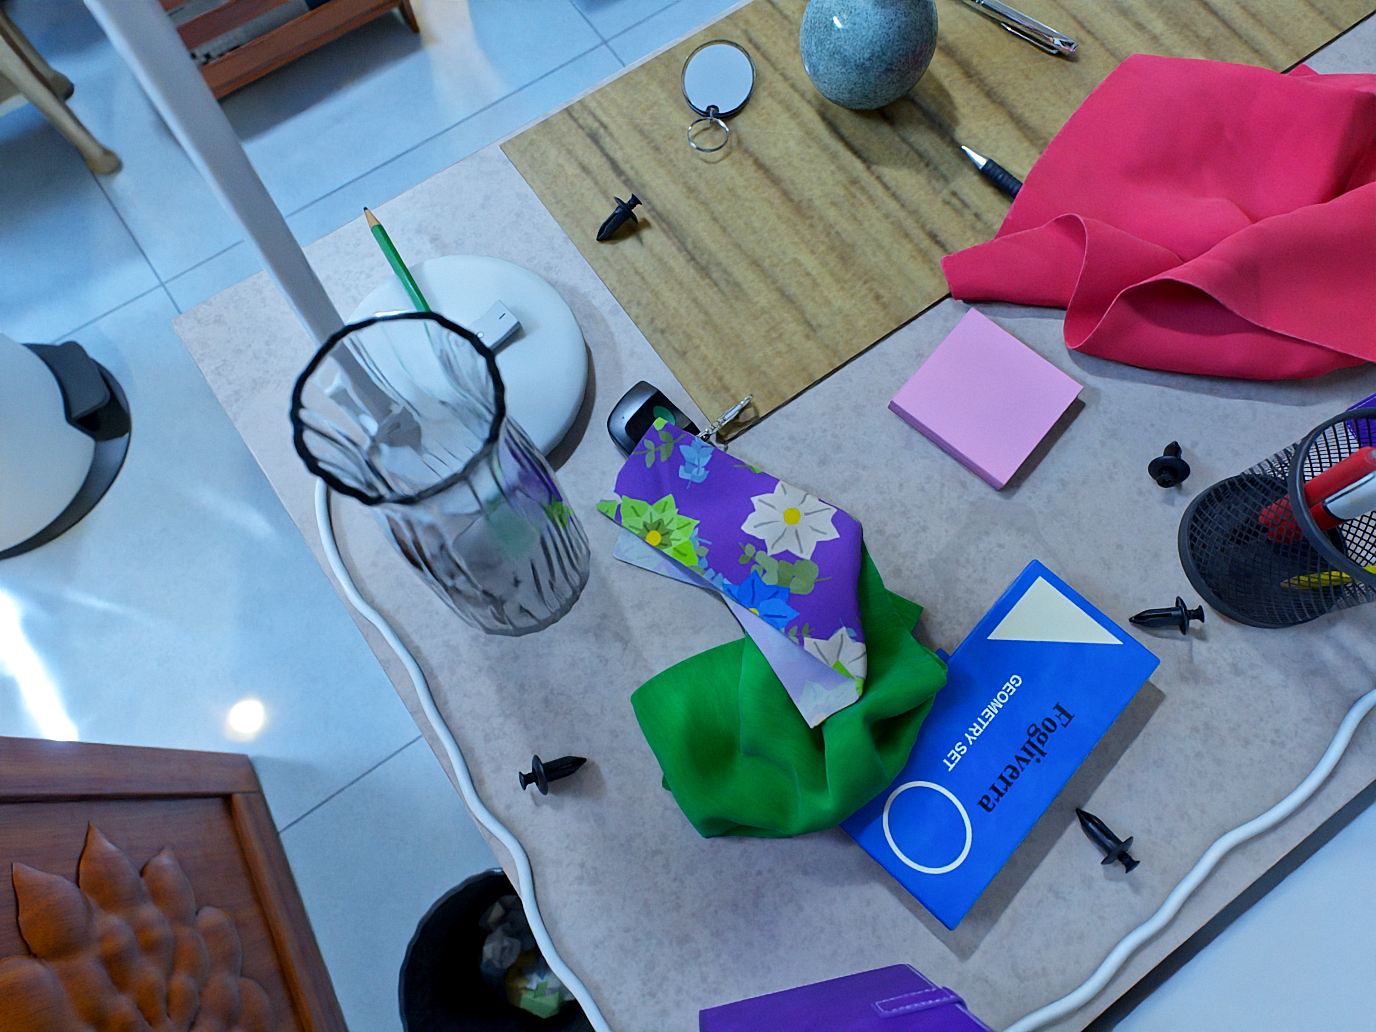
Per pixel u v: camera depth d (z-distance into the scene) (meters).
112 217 1.400
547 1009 1.032
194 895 0.921
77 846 0.790
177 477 1.280
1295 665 0.465
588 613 0.470
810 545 0.463
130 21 0.238
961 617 0.471
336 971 1.101
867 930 0.428
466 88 1.476
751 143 0.552
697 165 0.547
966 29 0.578
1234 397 0.508
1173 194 0.540
